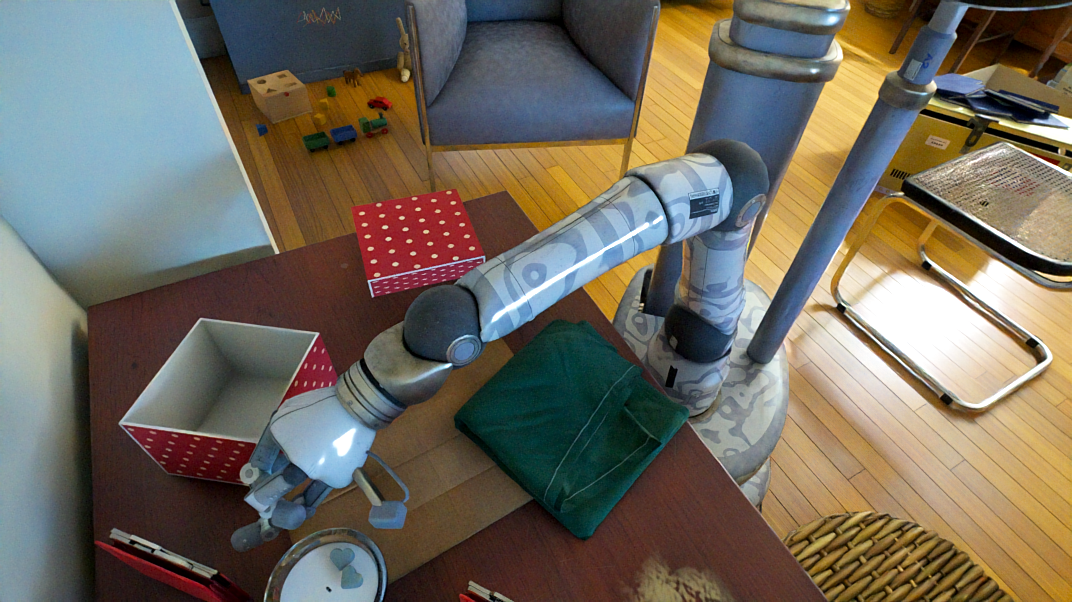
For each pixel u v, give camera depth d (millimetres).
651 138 2408
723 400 1001
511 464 576
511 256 486
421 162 2186
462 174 2152
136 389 643
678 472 617
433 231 707
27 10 533
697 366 897
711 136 840
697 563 554
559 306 768
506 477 596
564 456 602
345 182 2074
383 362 461
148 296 734
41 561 483
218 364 632
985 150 1592
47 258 694
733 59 746
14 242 642
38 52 558
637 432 626
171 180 703
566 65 1753
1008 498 1402
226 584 467
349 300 752
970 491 1408
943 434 1514
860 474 1420
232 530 547
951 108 1962
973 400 1595
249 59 2358
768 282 1863
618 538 566
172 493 567
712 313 768
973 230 1360
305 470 440
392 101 2474
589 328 731
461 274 692
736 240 619
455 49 1682
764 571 553
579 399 653
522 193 2097
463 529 557
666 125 2486
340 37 2474
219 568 524
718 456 931
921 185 1450
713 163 544
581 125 1763
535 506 582
